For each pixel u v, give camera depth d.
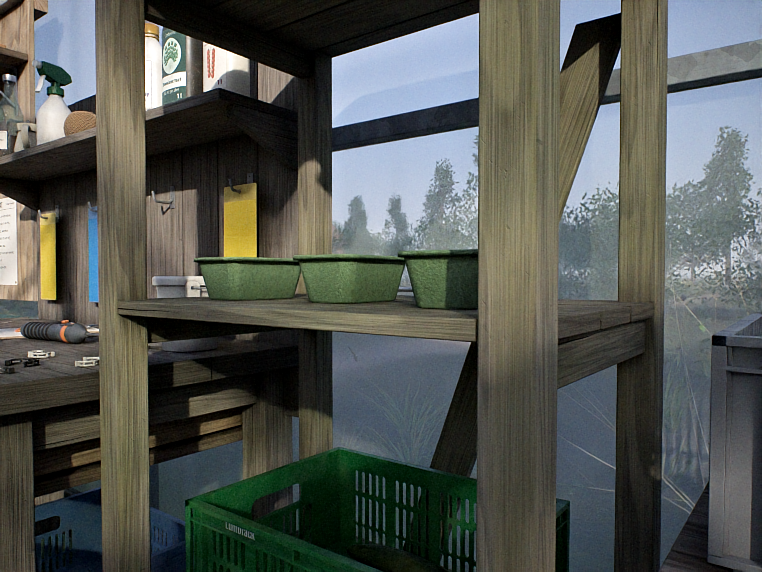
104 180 0.737
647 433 0.689
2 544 0.737
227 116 0.977
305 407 1.037
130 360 0.745
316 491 0.929
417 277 0.554
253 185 1.125
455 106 1.022
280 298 0.794
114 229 0.726
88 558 1.285
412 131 1.079
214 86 1.025
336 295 0.655
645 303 0.659
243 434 1.126
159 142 1.248
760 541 0.392
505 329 0.406
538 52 0.389
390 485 0.908
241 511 0.809
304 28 0.911
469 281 0.531
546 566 0.417
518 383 0.401
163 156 1.358
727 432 0.400
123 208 0.734
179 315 0.647
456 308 0.543
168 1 0.791
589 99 0.766
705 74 0.786
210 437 1.077
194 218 1.290
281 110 1.051
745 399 0.395
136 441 0.753
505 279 0.405
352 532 0.958
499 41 0.403
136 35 0.743
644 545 0.694
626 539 0.707
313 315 0.521
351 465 0.956
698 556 0.436
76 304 1.638
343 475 0.968
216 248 1.245
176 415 0.960
